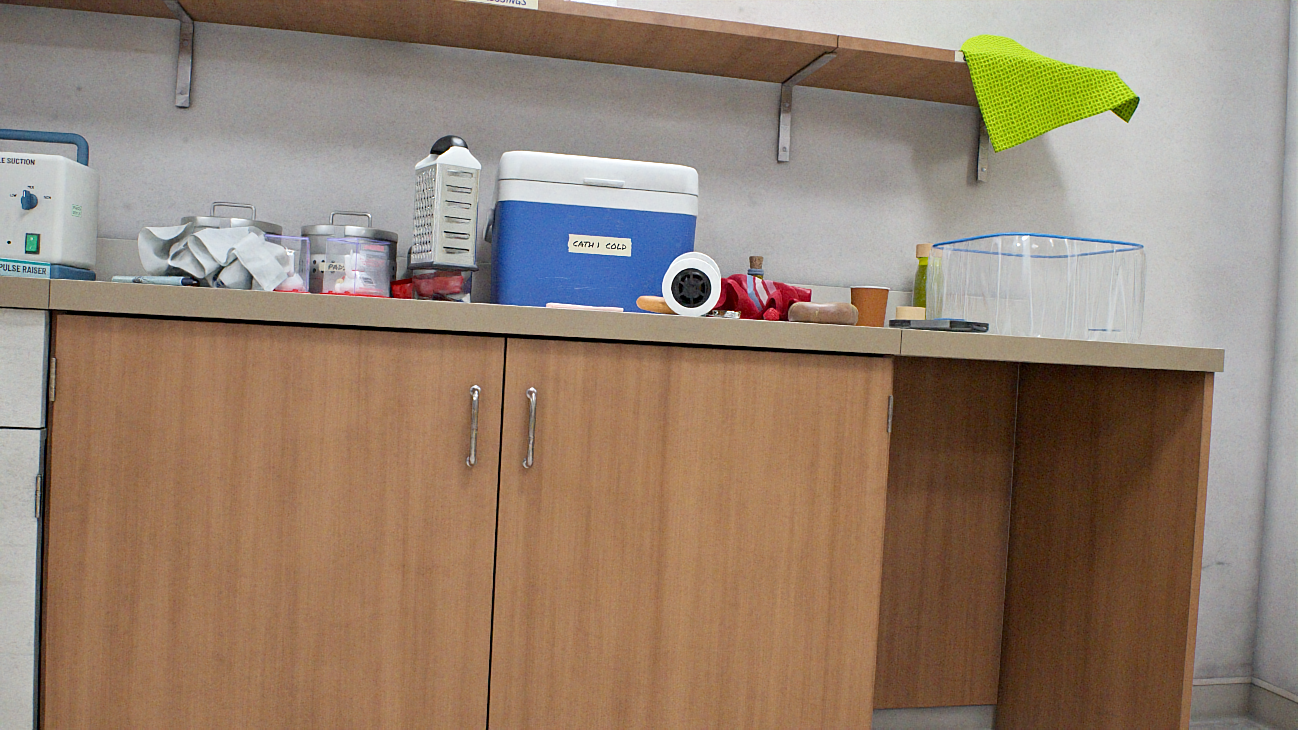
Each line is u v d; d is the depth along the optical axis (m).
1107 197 2.249
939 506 2.153
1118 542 1.829
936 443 2.147
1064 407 2.014
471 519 1.391
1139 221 2.269
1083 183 2.235
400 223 1.927
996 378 2.174
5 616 1.268
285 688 1.344
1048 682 2.014
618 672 1.440
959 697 2.176
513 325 1.376
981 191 2.182
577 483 1.421
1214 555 2.336
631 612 1.442
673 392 1.447
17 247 1.466
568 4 1.699
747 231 2.073
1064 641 1.971
